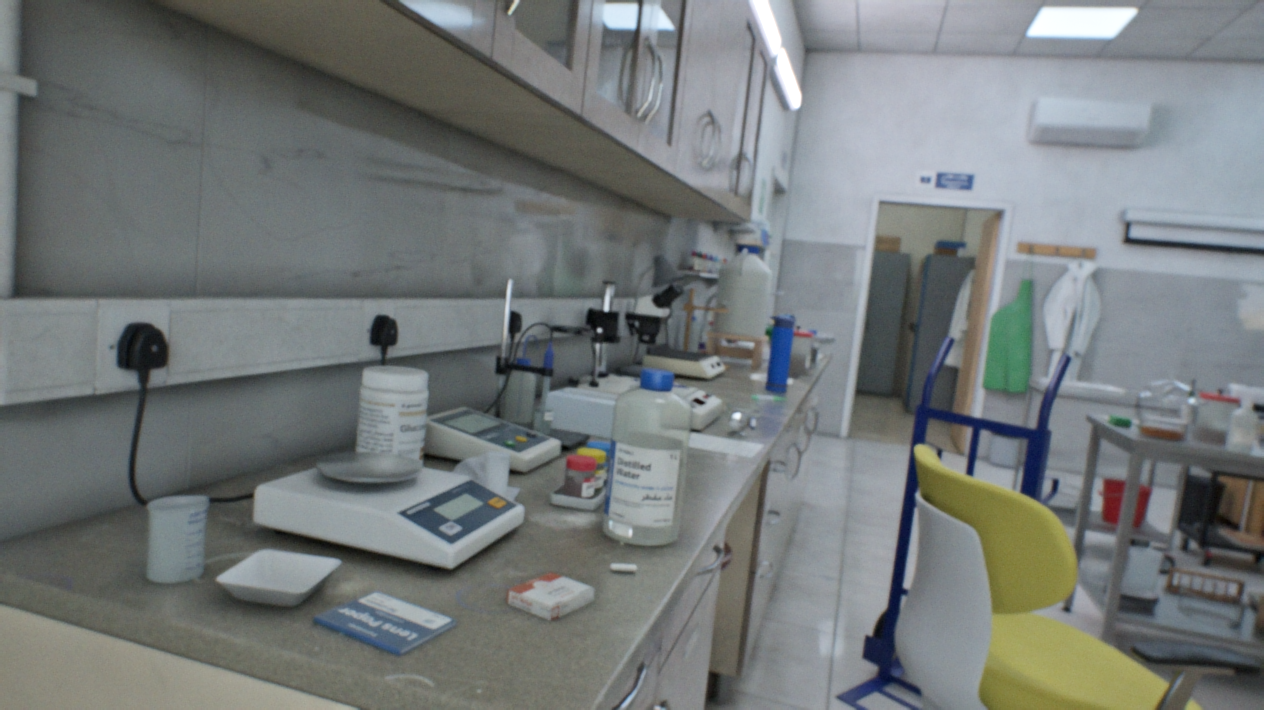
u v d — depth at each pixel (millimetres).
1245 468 2771
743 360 3770
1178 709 1371
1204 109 6152
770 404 2357
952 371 8951
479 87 1175
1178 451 2799
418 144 1453
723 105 2401
